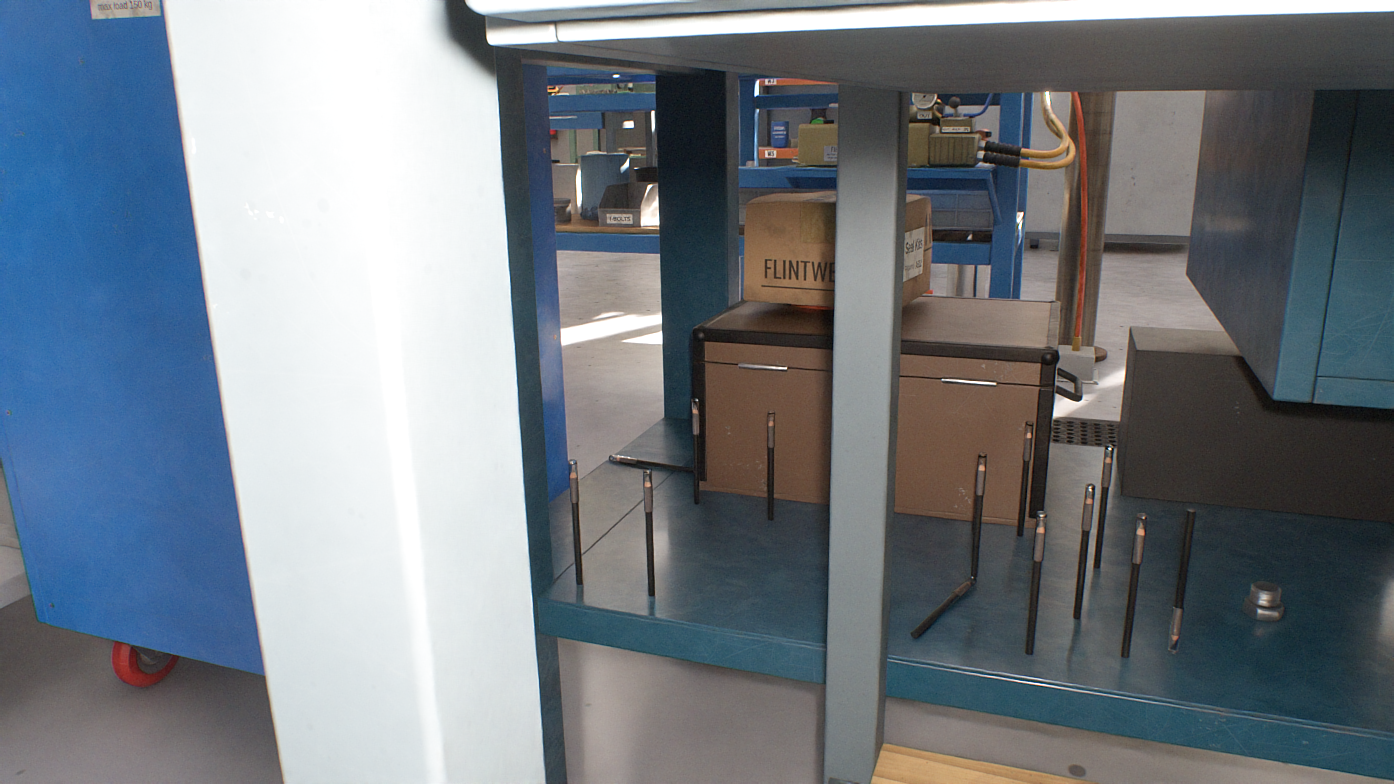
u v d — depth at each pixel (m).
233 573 1.066
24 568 1.231
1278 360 0.734
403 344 0.161
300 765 0.193
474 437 0.183
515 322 0.902
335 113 0.150
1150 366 1.161
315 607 0.179
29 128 0.997
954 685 0.852
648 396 2.649
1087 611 0.933
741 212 3.049
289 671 0.186
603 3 0.127
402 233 0.158
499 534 0.194
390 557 0.170
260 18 0.150
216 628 1.101
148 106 0.935
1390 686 0.797
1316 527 1.107
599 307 3.899
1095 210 2.836
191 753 1.169
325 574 0.176
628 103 2.976
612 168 3.409
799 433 1.190
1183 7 0.117
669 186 1.463
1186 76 0.321
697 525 1.148
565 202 3.237
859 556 0.697
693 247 1.476
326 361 0.163
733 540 1.106
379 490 0.166
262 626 0.186
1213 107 1.163
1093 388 2.653
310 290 0.160
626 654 1.379
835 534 0.699
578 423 2.426
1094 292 2.910
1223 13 0.116
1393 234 0.686
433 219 0.166
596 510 1.198
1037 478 1.104
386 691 0.179
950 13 0.126
